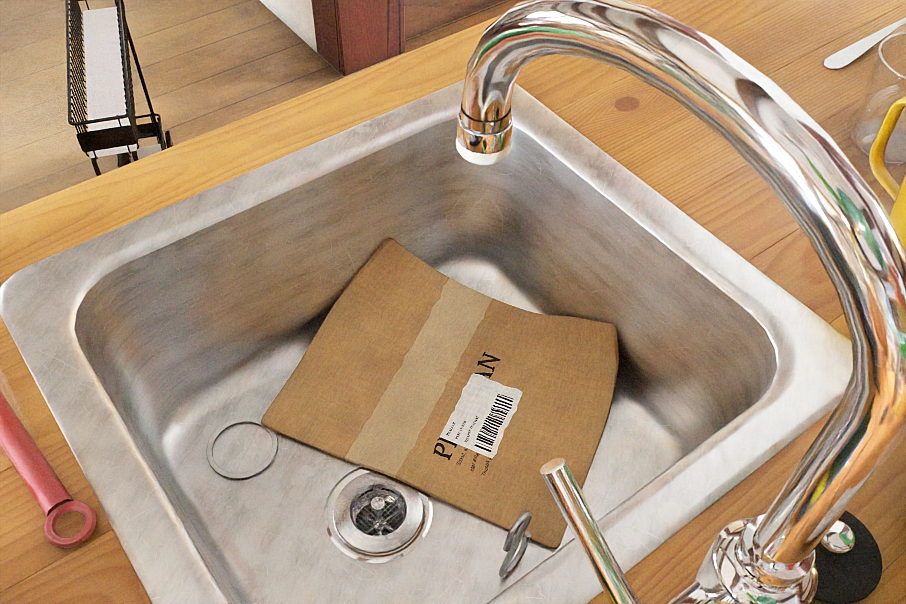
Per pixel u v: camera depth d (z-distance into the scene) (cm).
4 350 57.9
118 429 53.9
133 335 67.7
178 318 70.1
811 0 88.9
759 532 36.6
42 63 231.2
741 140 27.1
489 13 251.7
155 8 249.8
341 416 75.7
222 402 76.8
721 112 27.4
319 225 73.6
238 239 69.0
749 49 82.9
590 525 37.1
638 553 49.2
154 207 67.1
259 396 77.4
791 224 67.3
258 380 78.3
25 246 64.1
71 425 53.9
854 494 31.5
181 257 66.6
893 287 25.7
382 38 229.3
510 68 36.6
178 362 73.0
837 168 25.9
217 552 67.0
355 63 229.1
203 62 233.0
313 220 72.9
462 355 80.3
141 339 68.7
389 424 75.2
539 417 76.0
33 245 64.2
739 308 62.5
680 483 52.1
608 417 76.6
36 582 47.6
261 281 73.3
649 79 29.4
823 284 63.2
